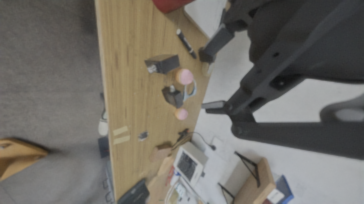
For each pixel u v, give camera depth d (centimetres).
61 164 66.7
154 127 32.2
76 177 77.4
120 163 26.0
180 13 24.0
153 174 44.2
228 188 59.0
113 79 17.5
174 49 26.7
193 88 44.7
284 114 38.2
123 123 22.3
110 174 78.8
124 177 29.3
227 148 56.3
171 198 88.5
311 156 34.7
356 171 29.0
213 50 11.9
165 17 21.2
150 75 23.5
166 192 72.4
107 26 14.3
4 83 41.1
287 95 37.0
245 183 50.1
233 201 54.2
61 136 61.5
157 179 49.9
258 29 5.5
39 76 47.3
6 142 45.0
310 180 35.6
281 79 5.7
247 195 42.6
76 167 74.8
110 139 21.4
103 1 13.1
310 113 33.7
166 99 30.3
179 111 37.9
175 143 50.8
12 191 53.6
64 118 59.6
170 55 19.4
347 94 28.5
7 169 47.9
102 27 14.0
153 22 19.5
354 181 29.5
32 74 45.6
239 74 47.4
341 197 31.4
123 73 18.5
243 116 6.0
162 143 40.4
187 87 40.2
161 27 21.3
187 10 25.0
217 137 60.0
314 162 34.4
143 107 25.4
